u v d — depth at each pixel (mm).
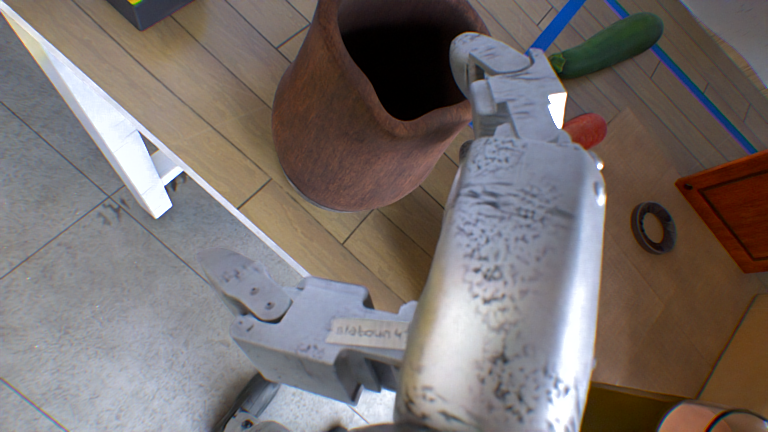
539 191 96
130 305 973
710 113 612
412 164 255
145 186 824
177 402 958
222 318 1035
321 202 319
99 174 1017
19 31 405
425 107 327
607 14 582
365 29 284
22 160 968
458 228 96
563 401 79
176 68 347
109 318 952
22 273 916
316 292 124
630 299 458
